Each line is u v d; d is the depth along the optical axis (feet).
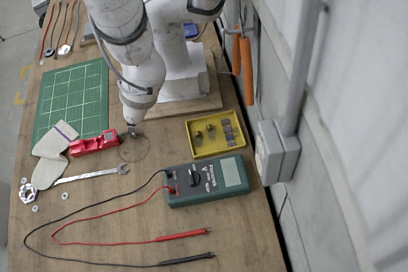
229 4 2.327
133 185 2.310
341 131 0.975
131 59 1.661
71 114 2.725
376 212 0.814
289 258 1.985
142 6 1.515
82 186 2.344
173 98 2.633
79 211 2.235
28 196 2.270
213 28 3.146
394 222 0.686
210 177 2.154
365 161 0.829
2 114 6.897
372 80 0.728
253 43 1.853
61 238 2.131
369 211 0.857
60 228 2.163
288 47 1.301
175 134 2.511
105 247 2.075
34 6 5.791
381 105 0.710
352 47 0.781
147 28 1.586
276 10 1.354
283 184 1.827
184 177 2.158
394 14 0.567
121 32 1.501
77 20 3.498
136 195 2.265
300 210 1.547
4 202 5.030
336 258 1.122
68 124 2.668
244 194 2.189
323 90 1.055
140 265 1.991
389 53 0.627
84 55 3.146
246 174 2.149
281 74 1.438
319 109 1.120
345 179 0.967
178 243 2.050
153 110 2.619
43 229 2.177
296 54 0.992
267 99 1.813
